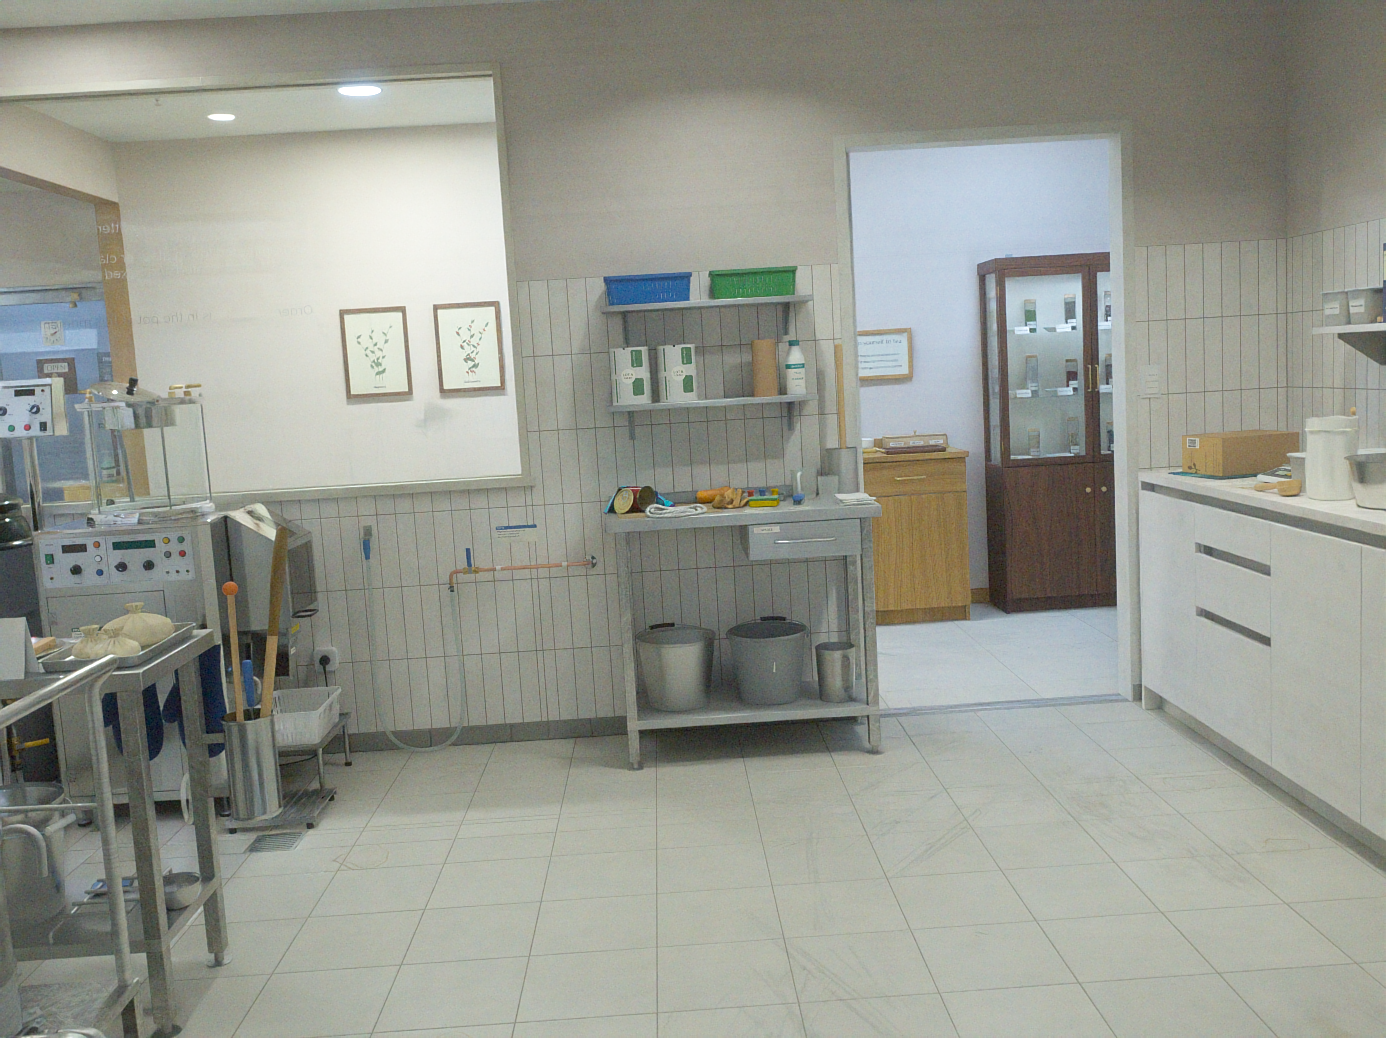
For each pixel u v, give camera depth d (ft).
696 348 14.749
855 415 14.882
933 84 14.497
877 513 13.508
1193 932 9.310
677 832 11.919
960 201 21.192
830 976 8.965
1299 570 11.117
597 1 14.278
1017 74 14.514
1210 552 13.240
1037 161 21.158
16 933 8.786
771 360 14.280
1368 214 13.111
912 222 21.205
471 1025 8.576
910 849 11.183
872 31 14.410
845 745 14.300
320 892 10.989
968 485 21.736
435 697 15.116
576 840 11.865
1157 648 14.480
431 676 15.085
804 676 15.230
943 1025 8.223
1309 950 8.938
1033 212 21.250
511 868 11.279
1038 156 21.149
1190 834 11.154
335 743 15.123
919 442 21.087
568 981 9.116
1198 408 15.016
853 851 11.212
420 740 15.152
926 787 12.758
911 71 14.473
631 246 14.594
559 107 14.394
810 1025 8.320
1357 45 13.124
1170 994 8.447
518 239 14.545
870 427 21.570
